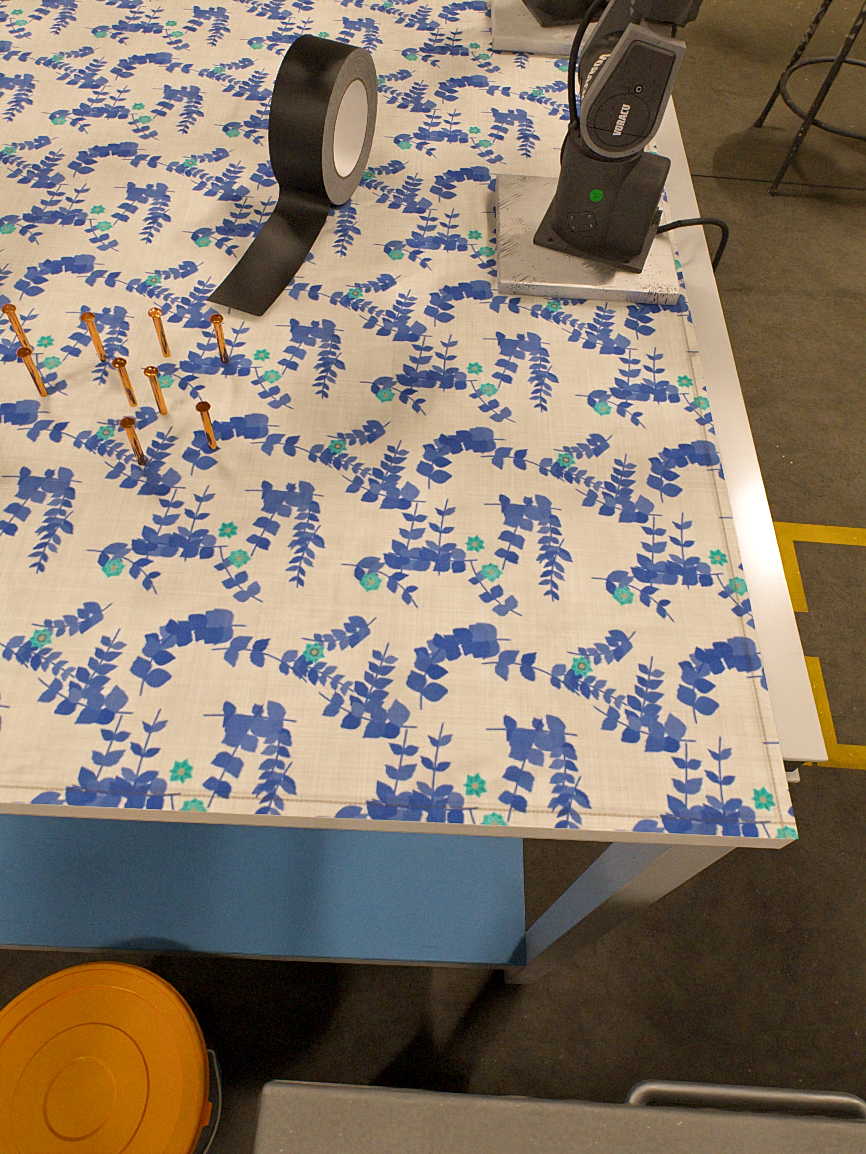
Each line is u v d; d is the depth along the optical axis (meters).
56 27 0.915
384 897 1.096
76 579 0.546
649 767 0.498
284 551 0.566
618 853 0.670
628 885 0.644
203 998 1.227
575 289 0.710
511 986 1.258
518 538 0.582
